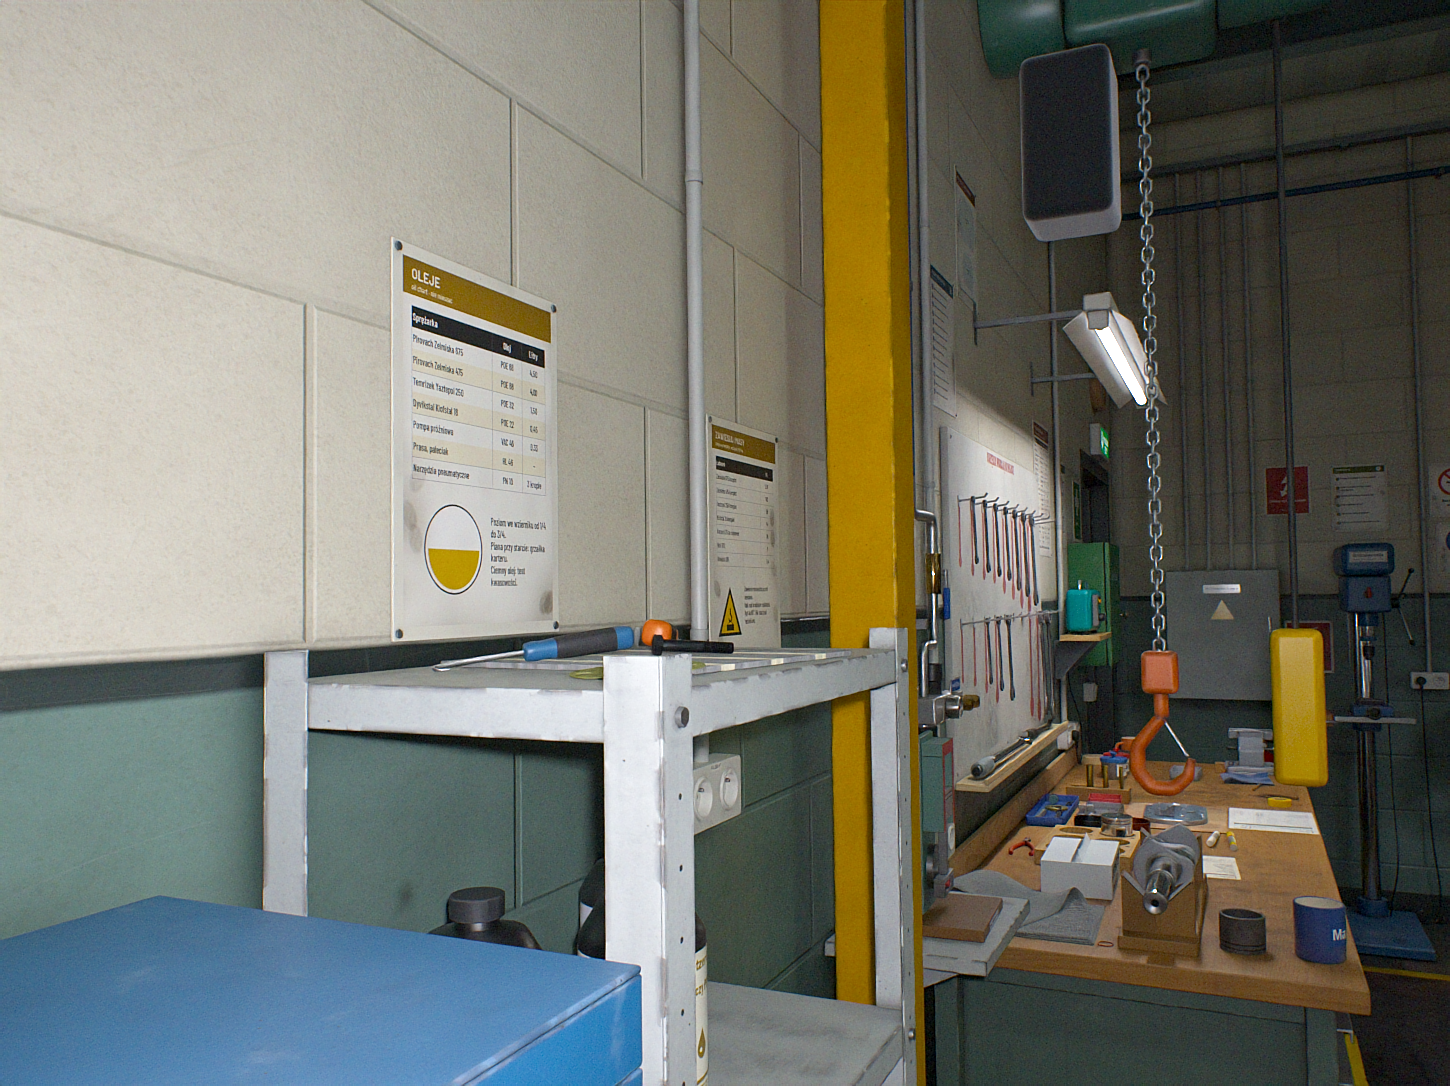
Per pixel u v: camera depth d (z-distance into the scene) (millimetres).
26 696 610
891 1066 990
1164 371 5658
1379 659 5222
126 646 665
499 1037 418
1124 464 5725
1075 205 1445
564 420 1103
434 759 913
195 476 712
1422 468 5154
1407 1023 3937
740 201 1514
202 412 719
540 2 1087
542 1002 453
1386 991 4249
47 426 625
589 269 1155
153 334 688
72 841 632
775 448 1597
